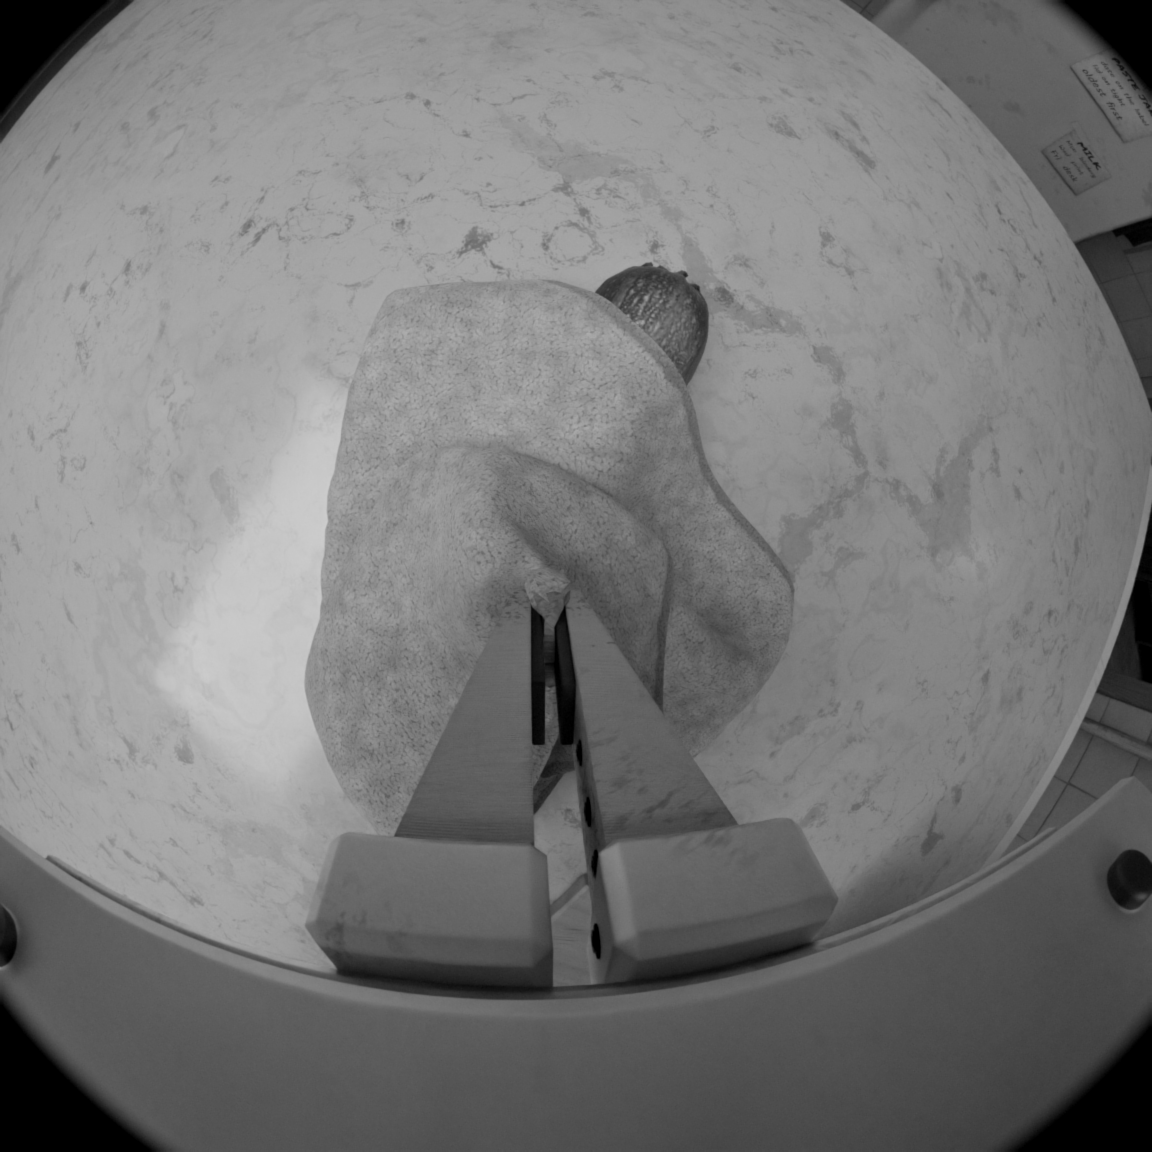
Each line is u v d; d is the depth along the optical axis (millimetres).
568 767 147
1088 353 198
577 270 154
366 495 140
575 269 154
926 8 240
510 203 148
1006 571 194
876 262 169
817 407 170
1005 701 205
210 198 127
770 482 170
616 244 155
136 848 148
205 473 143
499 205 147
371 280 145
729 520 167
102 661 140
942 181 170
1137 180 189
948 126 168
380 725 122
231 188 128
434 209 144
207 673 149
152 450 138
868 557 180
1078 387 197
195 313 134
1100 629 221
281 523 149
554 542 108
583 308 122
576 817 174
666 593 134
